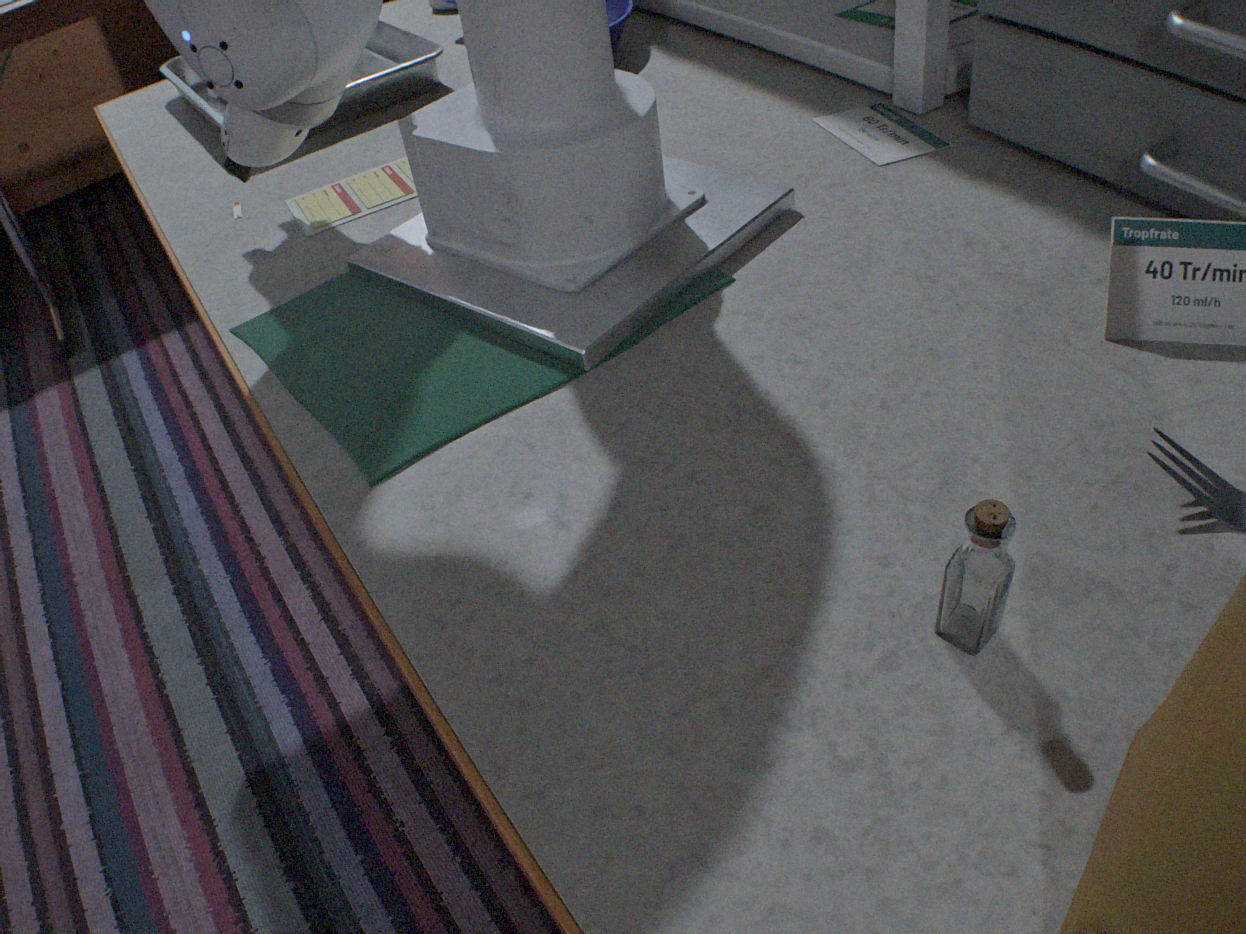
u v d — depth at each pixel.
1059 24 0.533
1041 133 0.585
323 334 0.555
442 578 0.406
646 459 0.445
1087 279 0.511
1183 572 0.361
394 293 0.579
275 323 0.571
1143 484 0.397
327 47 0.522
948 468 0.418
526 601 0.391
